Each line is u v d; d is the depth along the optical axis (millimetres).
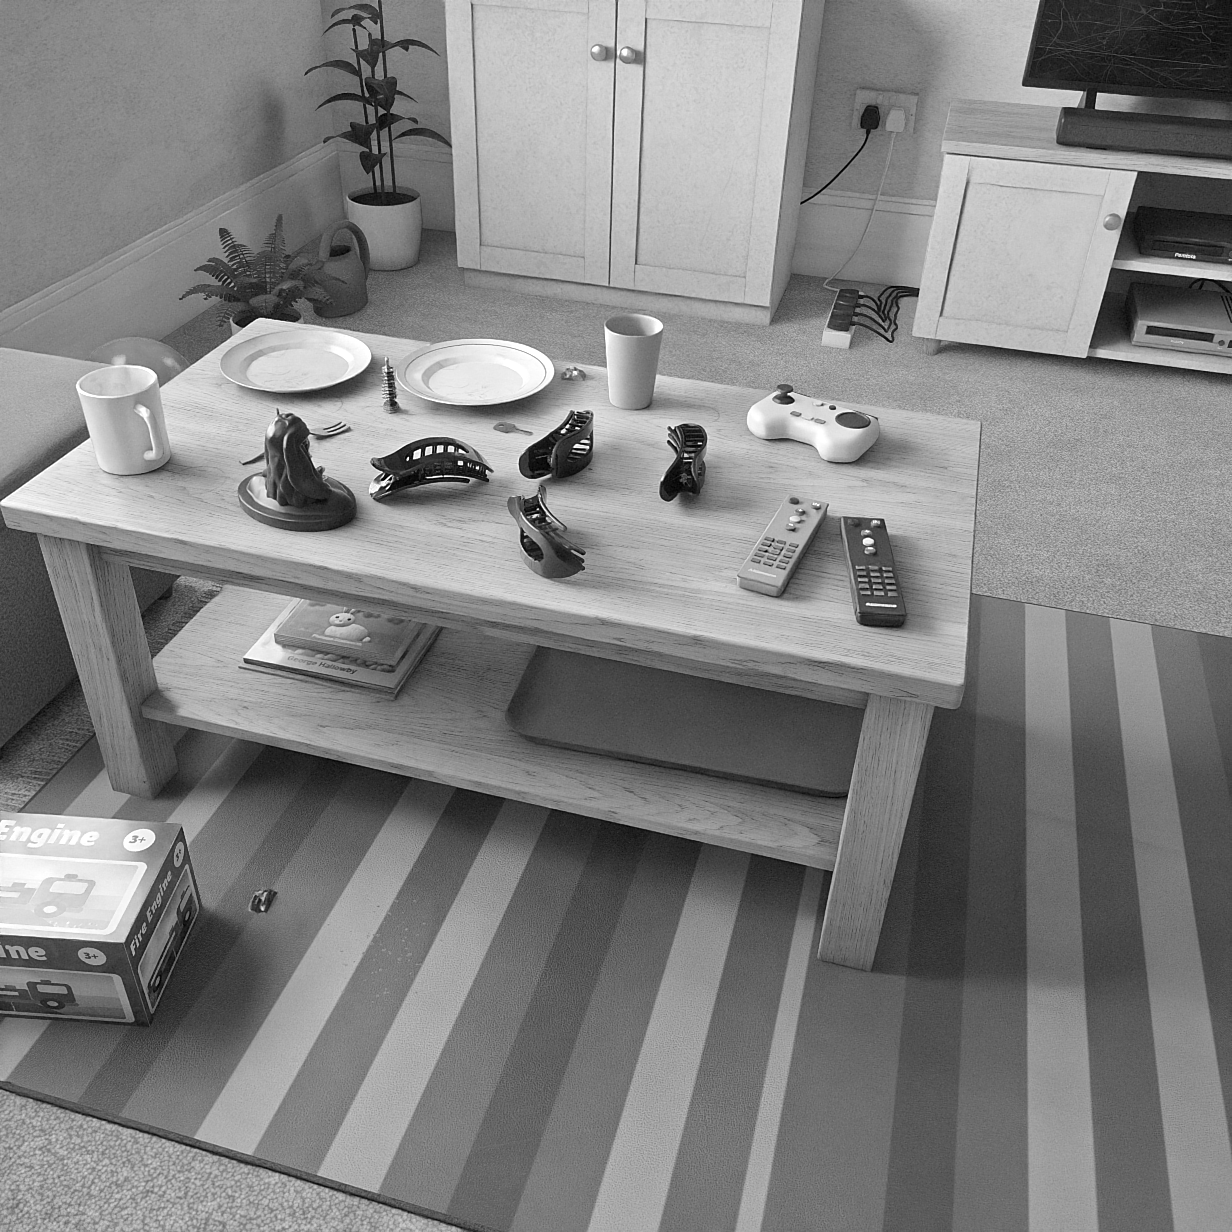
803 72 2612
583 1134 1162
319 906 1381
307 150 3183
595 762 1387
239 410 1454
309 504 1238
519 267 2904
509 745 1406
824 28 2831
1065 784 1583
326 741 1403
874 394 2564
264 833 1471
